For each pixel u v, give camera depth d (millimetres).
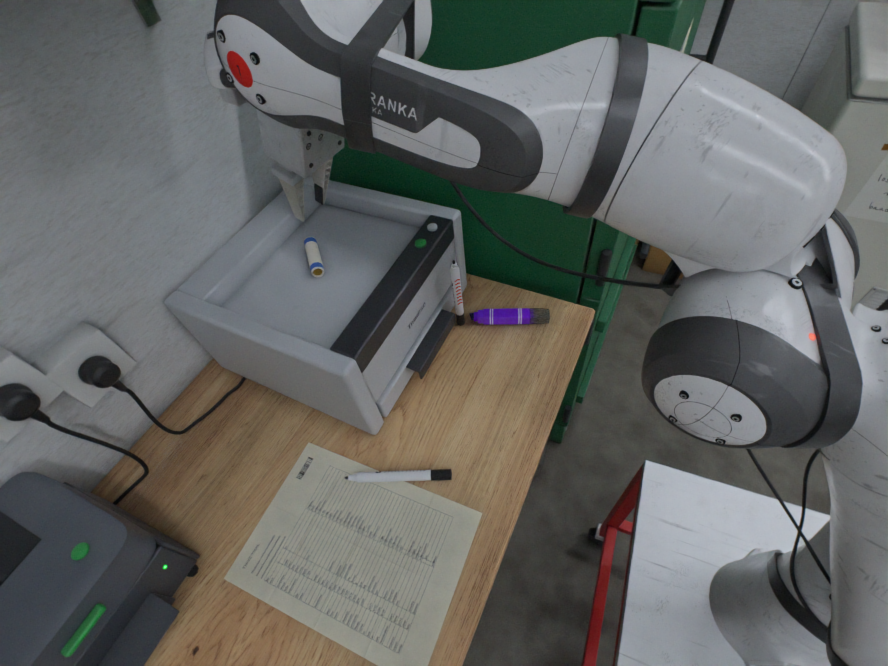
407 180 877
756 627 603
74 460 673
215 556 629
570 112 264
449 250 755
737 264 278
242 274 726
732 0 1028
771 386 263
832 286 282
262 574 608
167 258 709
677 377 293
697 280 325
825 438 279
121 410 716
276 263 755
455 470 669
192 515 668
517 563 1256
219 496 681
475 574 583
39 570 484
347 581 593
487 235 892
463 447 689
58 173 549
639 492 811
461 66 657
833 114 1157
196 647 565
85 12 526
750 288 293
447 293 805
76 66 534
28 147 517
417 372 780
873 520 339
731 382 269
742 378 267
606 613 1166
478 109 264
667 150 256
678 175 257
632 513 1304
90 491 711
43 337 588
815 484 1301
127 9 562
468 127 272
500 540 604
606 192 282
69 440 658
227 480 696
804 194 241
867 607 372
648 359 316
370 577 593
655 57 264
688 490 795
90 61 544
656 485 806
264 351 630
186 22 629
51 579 477
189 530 655
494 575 581
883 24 1177
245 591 598
